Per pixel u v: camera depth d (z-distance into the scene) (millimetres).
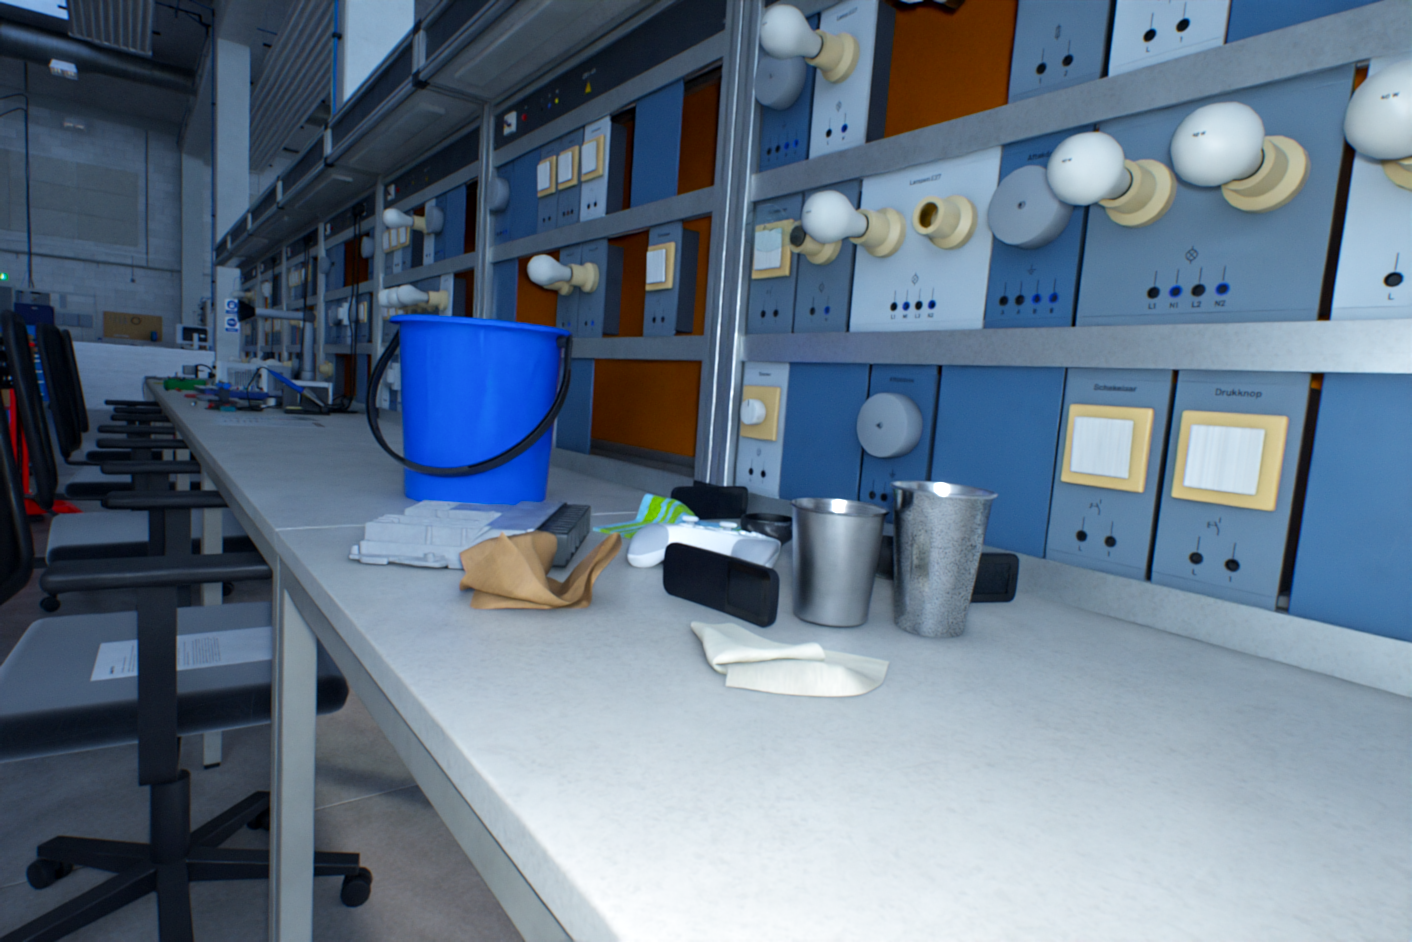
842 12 1031
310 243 3880
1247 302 662
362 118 2336
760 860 319
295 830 893
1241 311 666
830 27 1049
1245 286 663
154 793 1224
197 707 1049
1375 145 500
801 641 607
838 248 1036
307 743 889
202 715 1050
